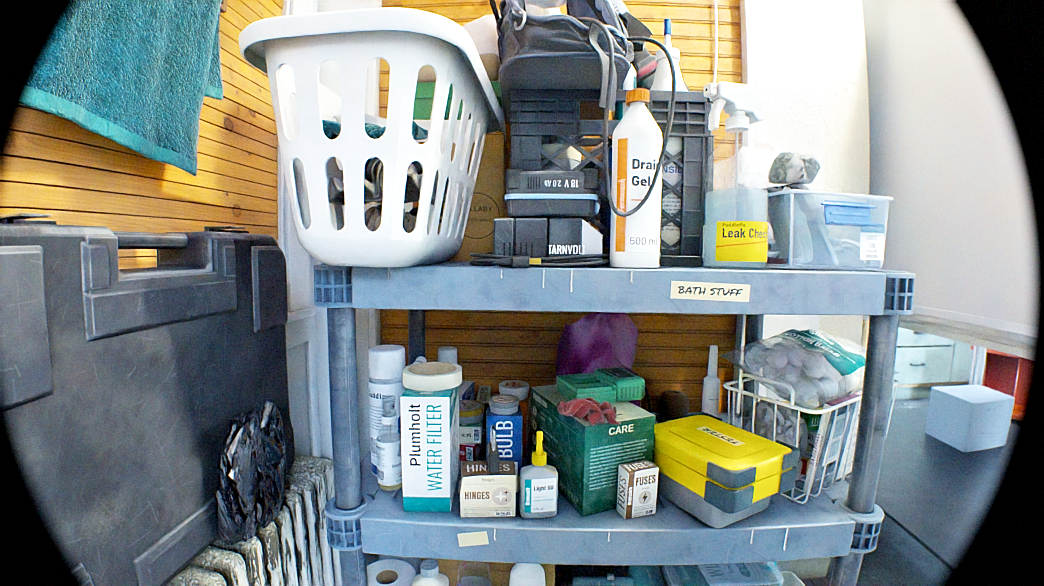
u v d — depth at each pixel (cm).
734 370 119.0
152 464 48.6
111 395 43.4
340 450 68.7
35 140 44.3
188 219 74.1
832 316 113.5
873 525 63.6
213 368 60.6
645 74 84.4
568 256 63.9
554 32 58.3
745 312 62.2
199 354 57.8
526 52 60.5
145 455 47.7
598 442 69.0
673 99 58.6
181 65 60.7
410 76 50.4
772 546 64.6
